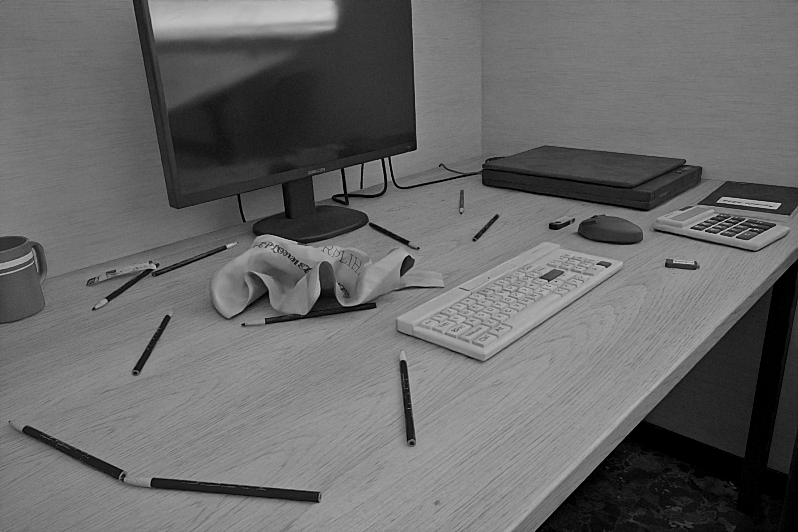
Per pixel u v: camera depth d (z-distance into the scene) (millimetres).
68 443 594
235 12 969
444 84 1653
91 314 868
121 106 1072
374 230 1164
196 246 1123
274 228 1153
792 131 1295
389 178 1577
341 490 517
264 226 1170
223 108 987
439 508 493
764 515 1479
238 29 978
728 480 1593
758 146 1345
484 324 748
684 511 1501
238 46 984
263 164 1062
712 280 882
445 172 1583
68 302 911
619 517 1492
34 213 1009
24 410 650
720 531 1439
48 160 1007
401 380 661
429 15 1560
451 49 1645
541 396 632
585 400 622
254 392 663
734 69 1334
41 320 856
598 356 701
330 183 1441
